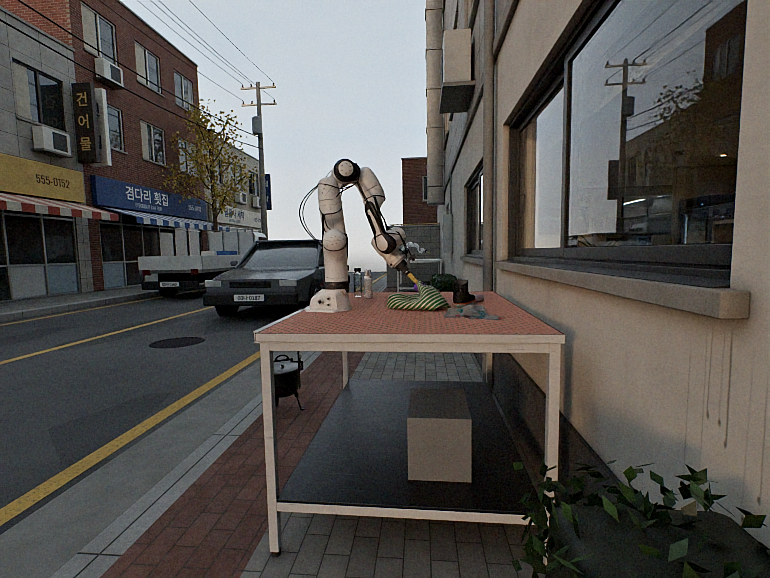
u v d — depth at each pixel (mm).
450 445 1548
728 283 761
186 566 1457
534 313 2047
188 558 1496
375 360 4184
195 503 1827
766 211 664
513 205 2803
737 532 593
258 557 1494
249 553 1515
